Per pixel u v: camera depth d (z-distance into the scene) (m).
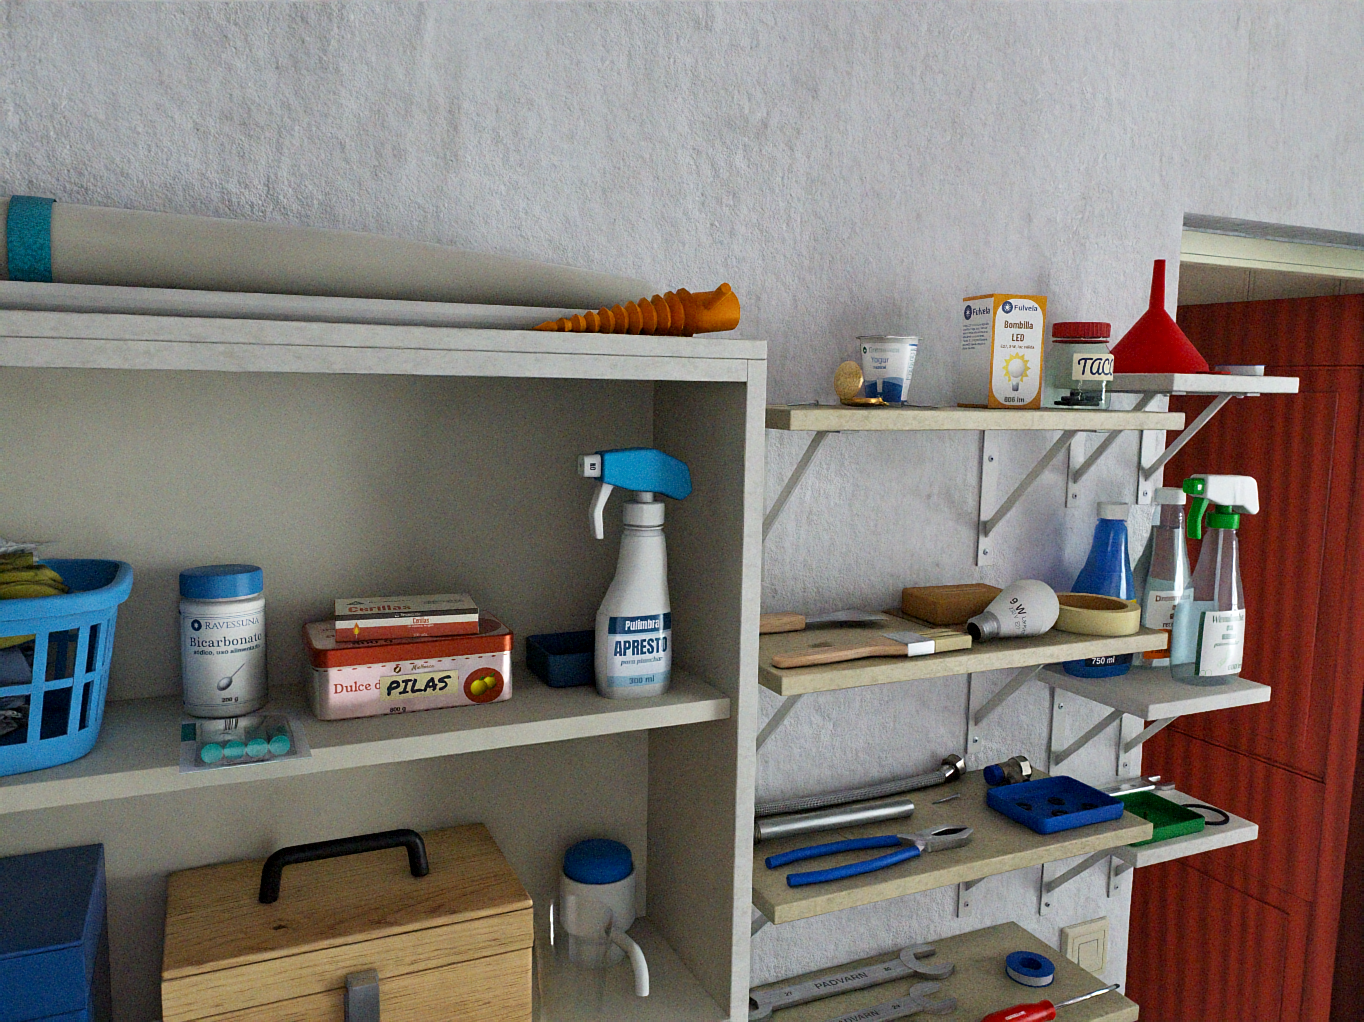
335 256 0.793
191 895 0.838
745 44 1.027
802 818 1.064
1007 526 1.243
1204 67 1.288
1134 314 1.288
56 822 0.844
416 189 0.914
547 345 0.769
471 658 0.845
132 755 0.728
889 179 1.116
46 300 0.688
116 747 0.743
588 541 1.008
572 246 0.979
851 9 1.072
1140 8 1.233
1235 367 1.186
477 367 0.750
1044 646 1.023
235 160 0.851
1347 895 1.965
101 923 0.814
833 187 1.088
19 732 0.759
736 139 1.036
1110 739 1.361
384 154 0.899
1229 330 2.136
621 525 1.020
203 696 0.801
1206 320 2.182
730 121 1.031
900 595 1.189
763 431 0.854
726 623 0.891
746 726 0.882
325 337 0.704
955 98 1.139
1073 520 1.287
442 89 0.913
